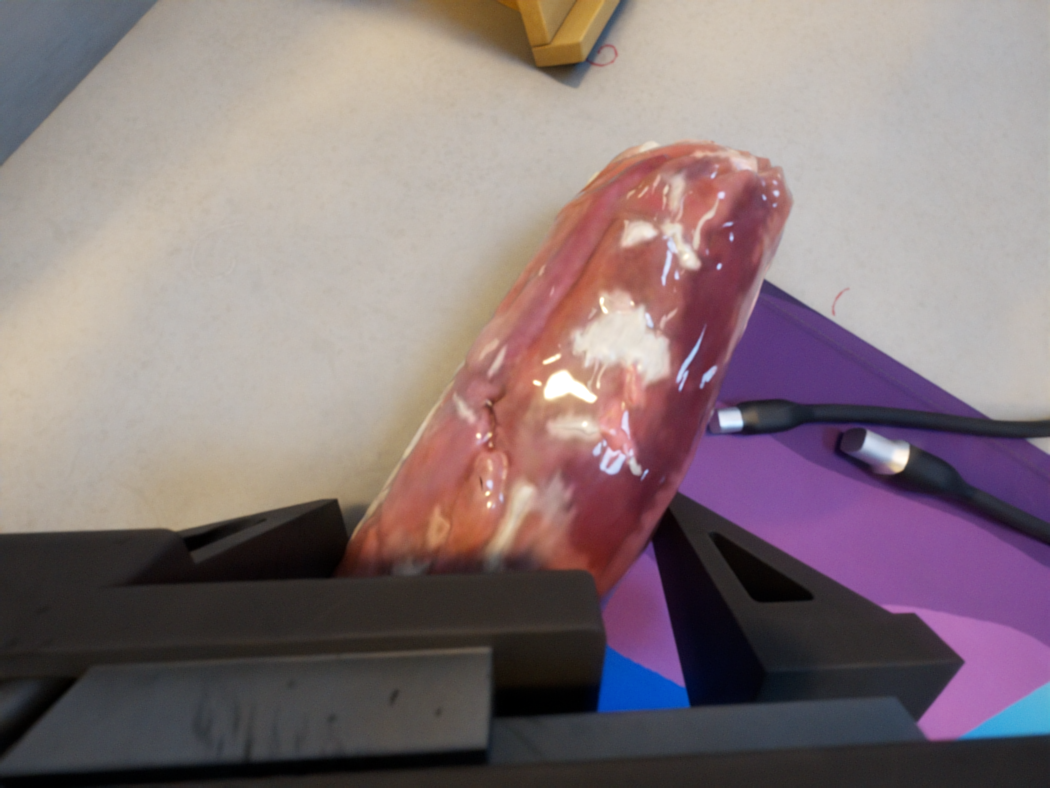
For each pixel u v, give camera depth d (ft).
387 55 0.525
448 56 0.532
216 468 0.410
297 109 0.499
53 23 0.487
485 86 0.528
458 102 0.520
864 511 0.446
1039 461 0.475
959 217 0.547
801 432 0.458
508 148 0.512
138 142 0.473
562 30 0.503
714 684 0.233
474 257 0.478
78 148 0.466
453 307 0.464
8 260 0.434
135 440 0.409
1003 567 0.446
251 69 0.505
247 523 0.250
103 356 0.422
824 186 0.539
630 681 0.393
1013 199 0.560
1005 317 0.521
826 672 0.186
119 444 0.407
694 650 0.259
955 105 0.586
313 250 0.464
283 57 0.512
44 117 0.516
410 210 0.484
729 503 0.436
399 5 0.543
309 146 0.490
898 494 0.453
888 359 0.486
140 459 0.406
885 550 0.439
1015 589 0.442
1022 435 0.459
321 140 0.493
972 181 0.561
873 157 0.555
